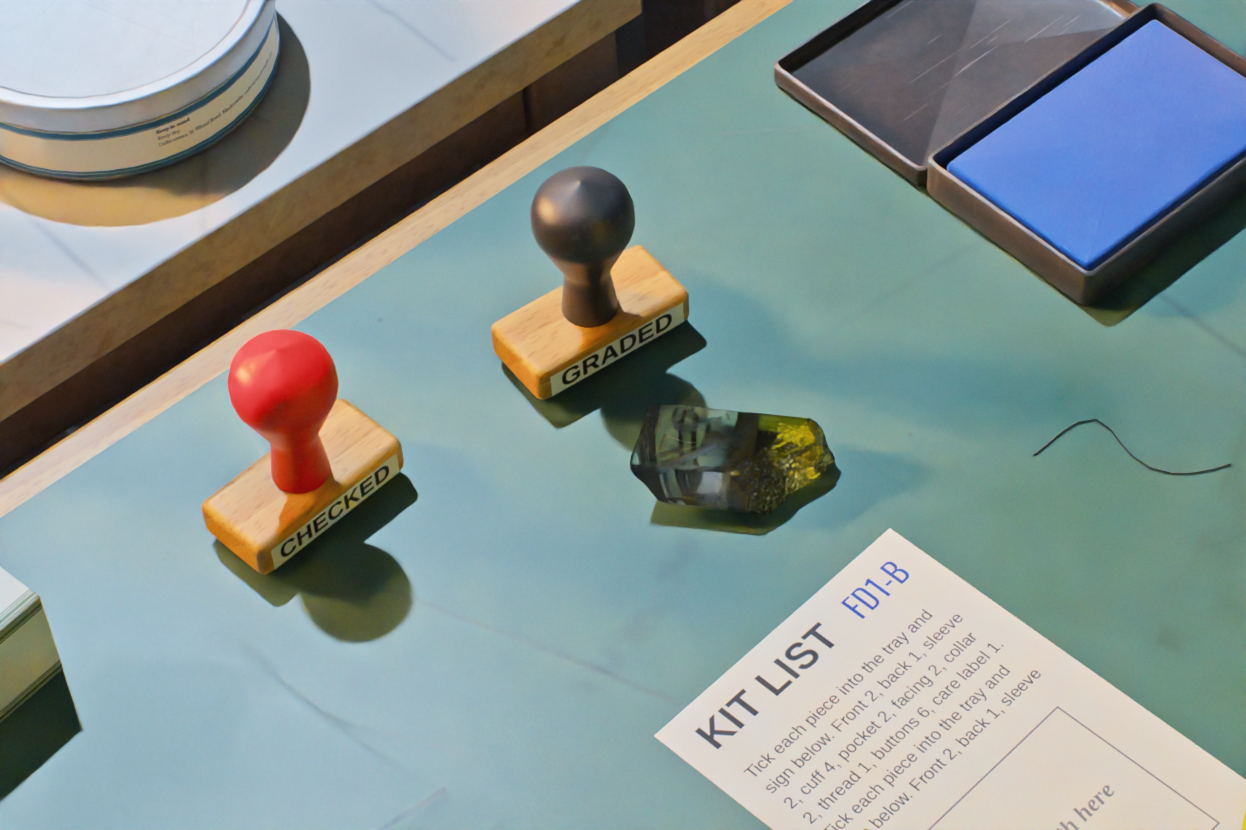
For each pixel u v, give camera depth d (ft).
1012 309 3.095
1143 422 2.992
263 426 2.795
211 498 2.907
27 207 3.154
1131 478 2.947
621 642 2.846
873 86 3.298
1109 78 3.240
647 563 2.905
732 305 3.114
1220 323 3.071
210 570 2.921
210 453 3.015
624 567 2.903
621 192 2.920
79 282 3.082
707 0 3.537
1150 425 2.989
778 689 2.800
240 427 3.035
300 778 2.763
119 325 3.107
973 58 3.320
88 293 3.072
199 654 2.857
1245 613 2.838
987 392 3.025
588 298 3.000
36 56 3.136
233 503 2.901
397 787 2.753
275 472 2.899
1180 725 2.761
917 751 2.750
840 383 3.040
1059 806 2.706
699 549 2.913
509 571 2.905
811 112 3.290
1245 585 2.859
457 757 2.771
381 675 2.833
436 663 2.840
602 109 3.309
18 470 3.015
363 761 2.772
